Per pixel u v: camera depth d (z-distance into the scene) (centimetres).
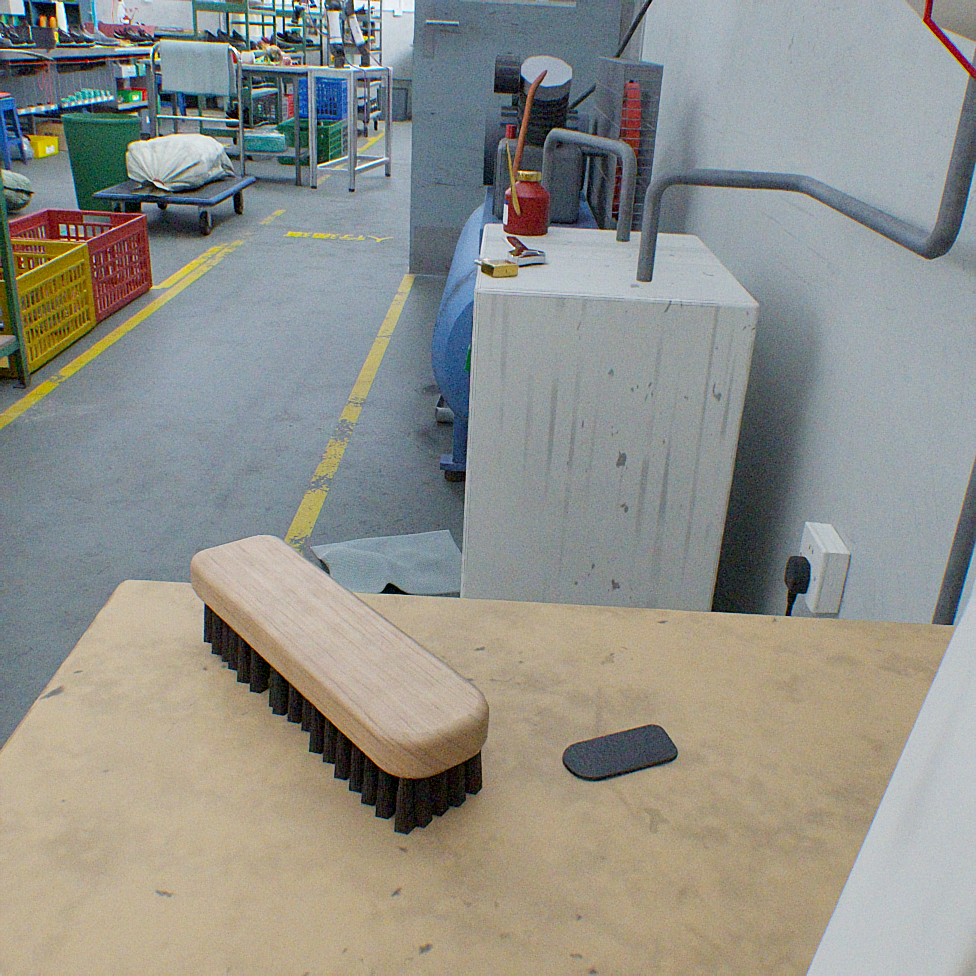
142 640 46.3
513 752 40.4
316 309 401.9
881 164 120.0
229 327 372.0
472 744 35.6
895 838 18.3
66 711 41.3
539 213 166.9
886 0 121.3
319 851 35.0
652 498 143.3
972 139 86.5
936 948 16.4
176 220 562.3
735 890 34.4
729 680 45.8
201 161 521.3
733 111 200.7
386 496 244.5
